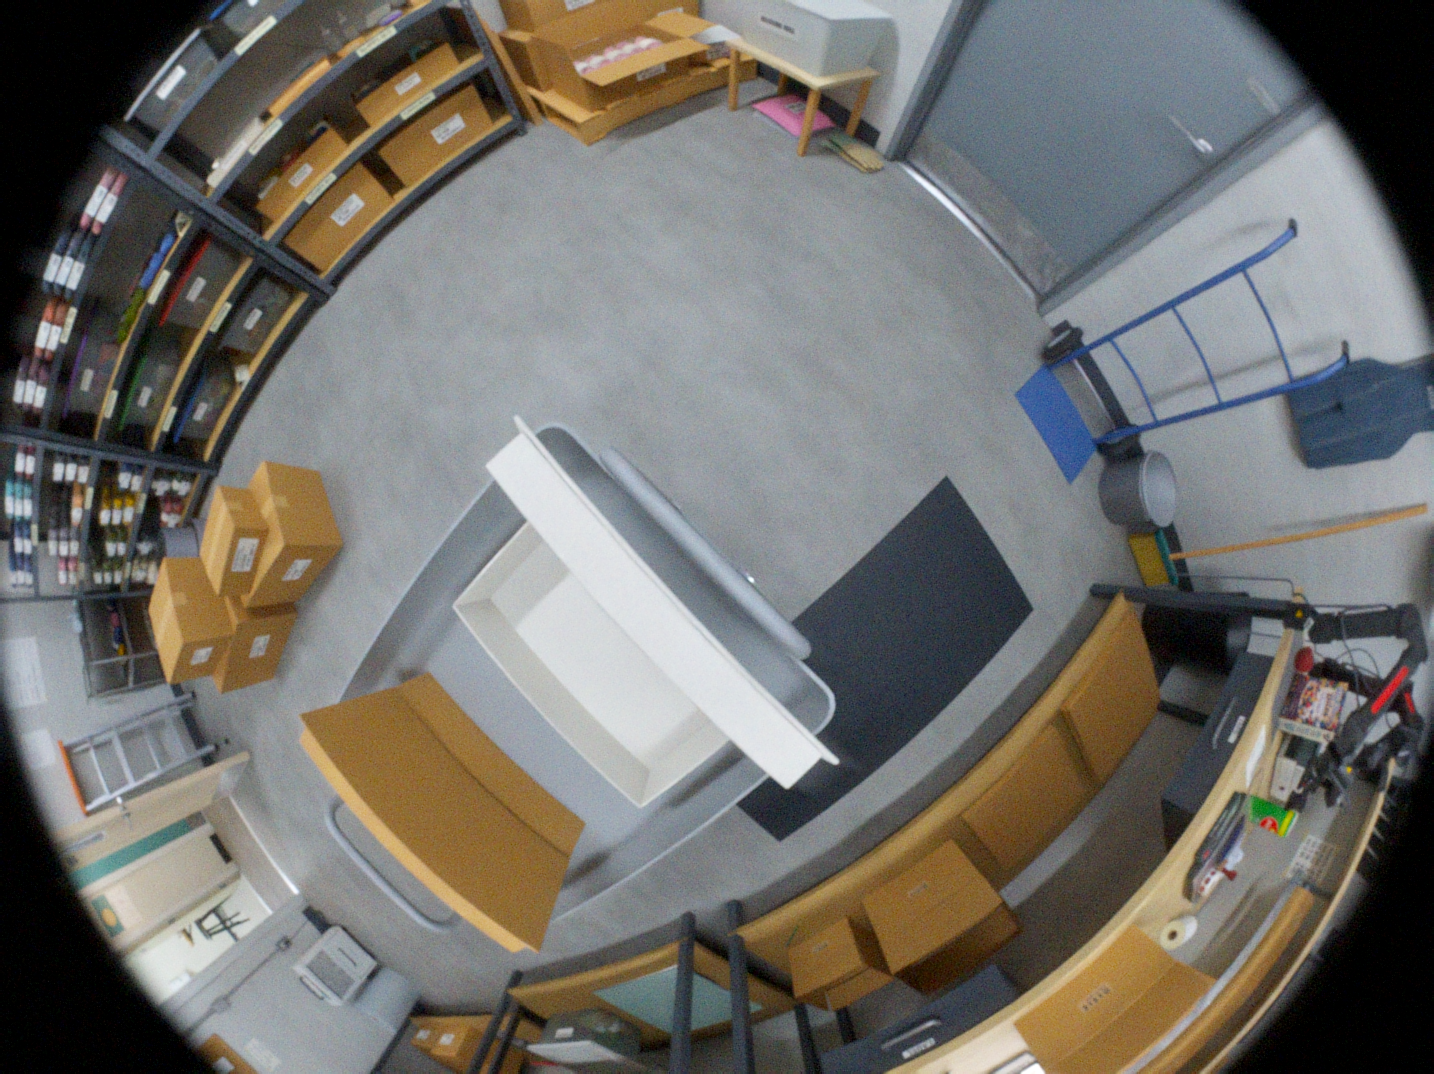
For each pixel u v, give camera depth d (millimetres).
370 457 1177
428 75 680
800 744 221
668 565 445
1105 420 1232
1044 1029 210
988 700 1188
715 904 1148
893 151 1186
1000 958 722
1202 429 799
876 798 1171
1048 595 1203
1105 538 1215
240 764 1020
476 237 1210
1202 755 402
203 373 813
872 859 987
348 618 1156
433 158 1053
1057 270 1071
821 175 1240
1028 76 531
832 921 976
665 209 1223
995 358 1226
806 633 1176
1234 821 254
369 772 234
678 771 373
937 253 1237
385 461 1178
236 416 1165
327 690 1142
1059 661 1197
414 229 1208
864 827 1167
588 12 750
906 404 1213
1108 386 1139
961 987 413
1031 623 1199
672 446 1196
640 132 1237
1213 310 535
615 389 1198
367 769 235
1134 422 1108
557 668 435
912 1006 744
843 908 979
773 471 1198
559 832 384
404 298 1198
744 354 1208
